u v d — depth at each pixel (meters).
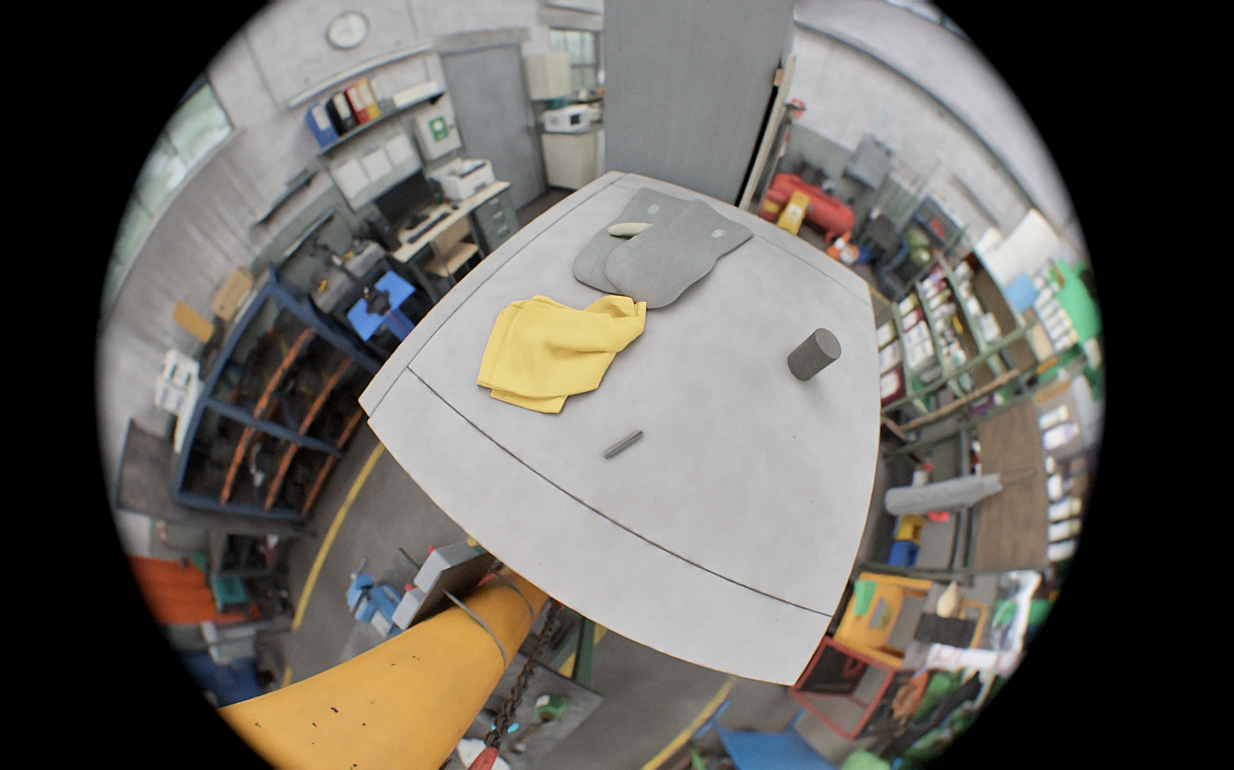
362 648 0.427
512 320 0.358
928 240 1.666
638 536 0.246
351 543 1.292
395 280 1.315
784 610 0.191
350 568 1.199
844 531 0.222
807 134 1.952
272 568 0.878
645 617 0.205
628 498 0.262
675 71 0.334
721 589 0.213
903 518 1.042
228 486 0.544
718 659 0.174
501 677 0.252
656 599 0.214
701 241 0.416
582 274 0.381
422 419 0.300
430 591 0.282
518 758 0.285
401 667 0.133
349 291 1.329
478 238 2.123
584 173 2.785
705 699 0.865
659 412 0.302
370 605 0.443
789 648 0.165
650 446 0.285
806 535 0.228
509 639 0.319
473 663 0.210
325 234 1.158
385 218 1.291
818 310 0.374
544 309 0.343
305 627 0.809
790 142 2.211
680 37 0.249
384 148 1.146
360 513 1.407
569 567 0.231
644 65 0.346
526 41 1.216
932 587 0.426
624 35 0.283
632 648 1.100
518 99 1.768
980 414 0.714
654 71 0.353
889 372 1.584
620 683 0.979
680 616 0.203
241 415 0.657
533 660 0.332
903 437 1.281
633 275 0.351
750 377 0.319
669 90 0.386
